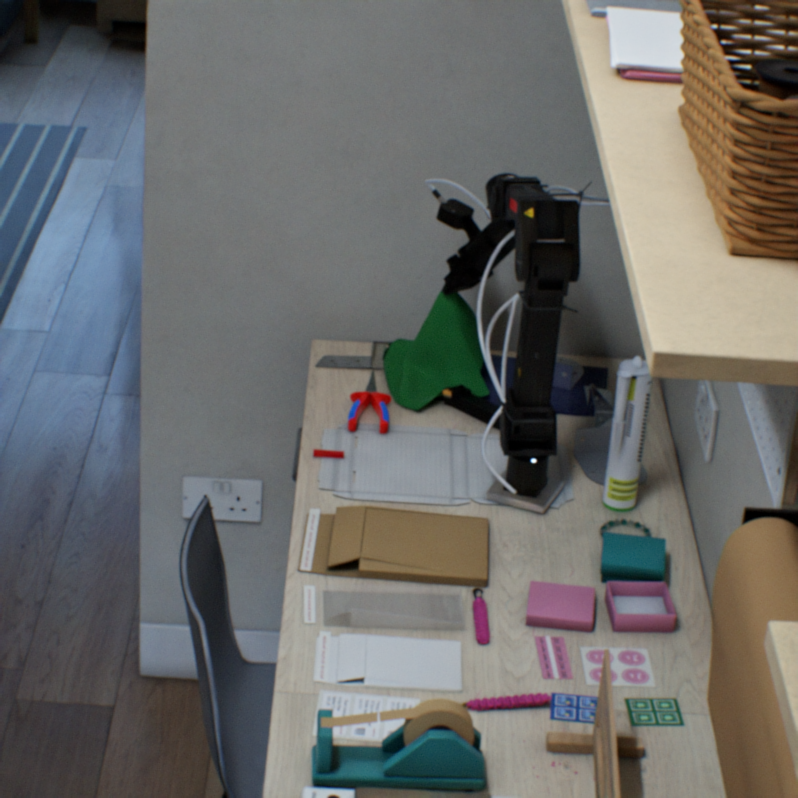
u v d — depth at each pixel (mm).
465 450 3215
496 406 3303
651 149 1706
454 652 2704
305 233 3480
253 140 3404
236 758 2901
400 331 3562
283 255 3499
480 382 3367
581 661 2708
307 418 3281
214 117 3386
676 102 1826
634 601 2837
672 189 1624
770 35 1768
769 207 1485
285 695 2597
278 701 2584
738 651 1944
